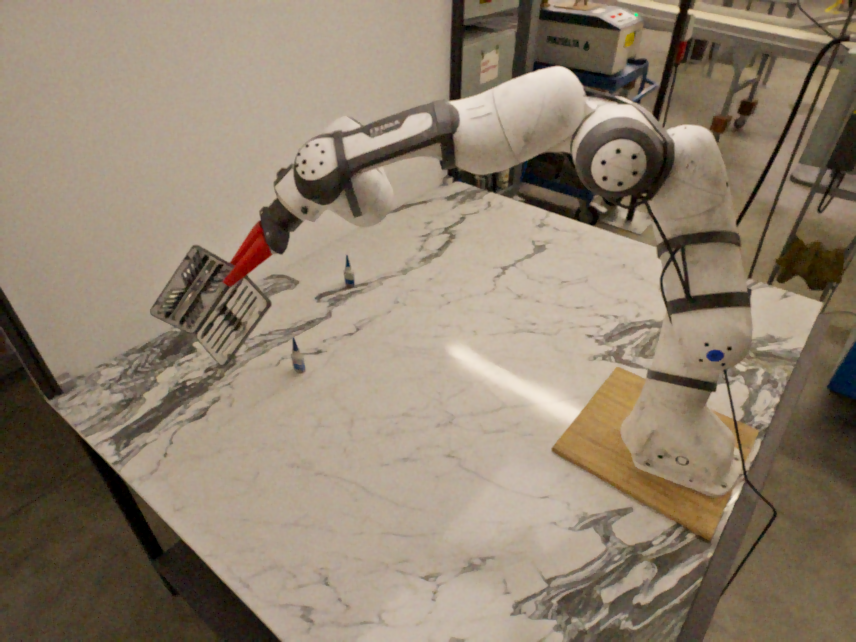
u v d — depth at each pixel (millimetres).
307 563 925
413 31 1656
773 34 4204
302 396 1222
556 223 1853
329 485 1044
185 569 1600
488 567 923
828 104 2025
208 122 1266
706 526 973
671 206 788
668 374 965
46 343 1181
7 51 943
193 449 1107
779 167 4469
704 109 5590
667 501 1011
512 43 2790
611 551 947
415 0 1613
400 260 1664
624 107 747
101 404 1199
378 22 1538
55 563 1853
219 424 1158
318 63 1436
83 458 2183
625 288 1560
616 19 3094
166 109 1182
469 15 2451
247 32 1254
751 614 1746
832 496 2083
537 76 749
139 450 1104
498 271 1622
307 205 923
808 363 1328
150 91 1143
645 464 1065
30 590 1784
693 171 754
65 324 1196
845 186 4113
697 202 772
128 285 1271
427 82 1794
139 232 1242
